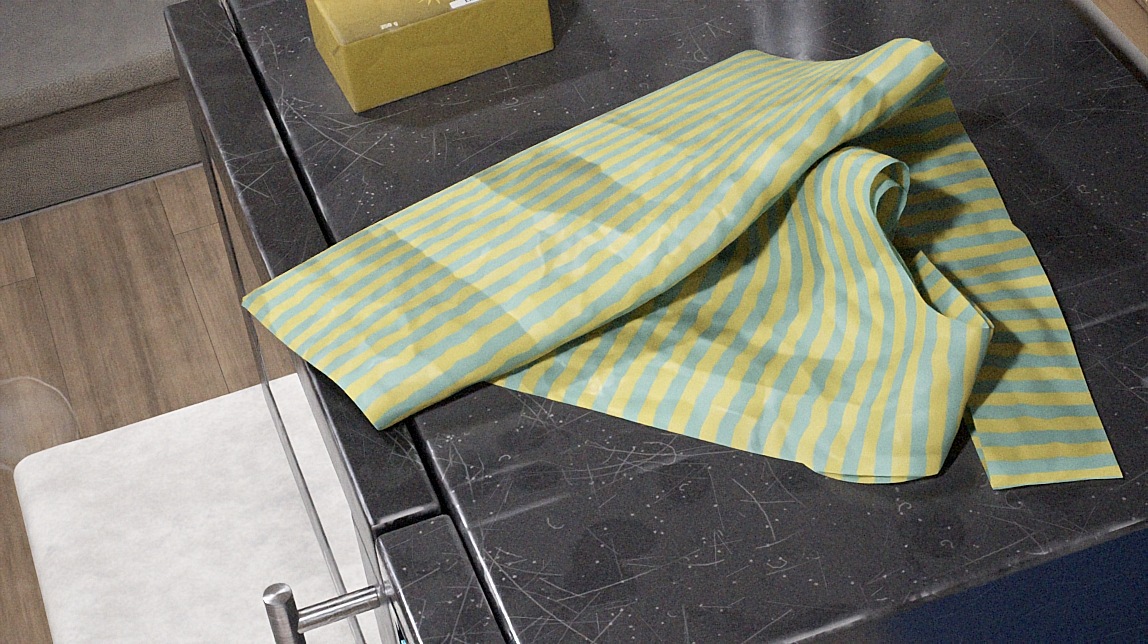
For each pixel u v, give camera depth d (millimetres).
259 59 1051
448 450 853
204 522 1239
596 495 828
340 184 976
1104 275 887
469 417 864
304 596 1192
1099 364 851
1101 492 805
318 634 1172
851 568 791
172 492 1258
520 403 867
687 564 800
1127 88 970
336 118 1011
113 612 1196
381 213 959
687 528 812
